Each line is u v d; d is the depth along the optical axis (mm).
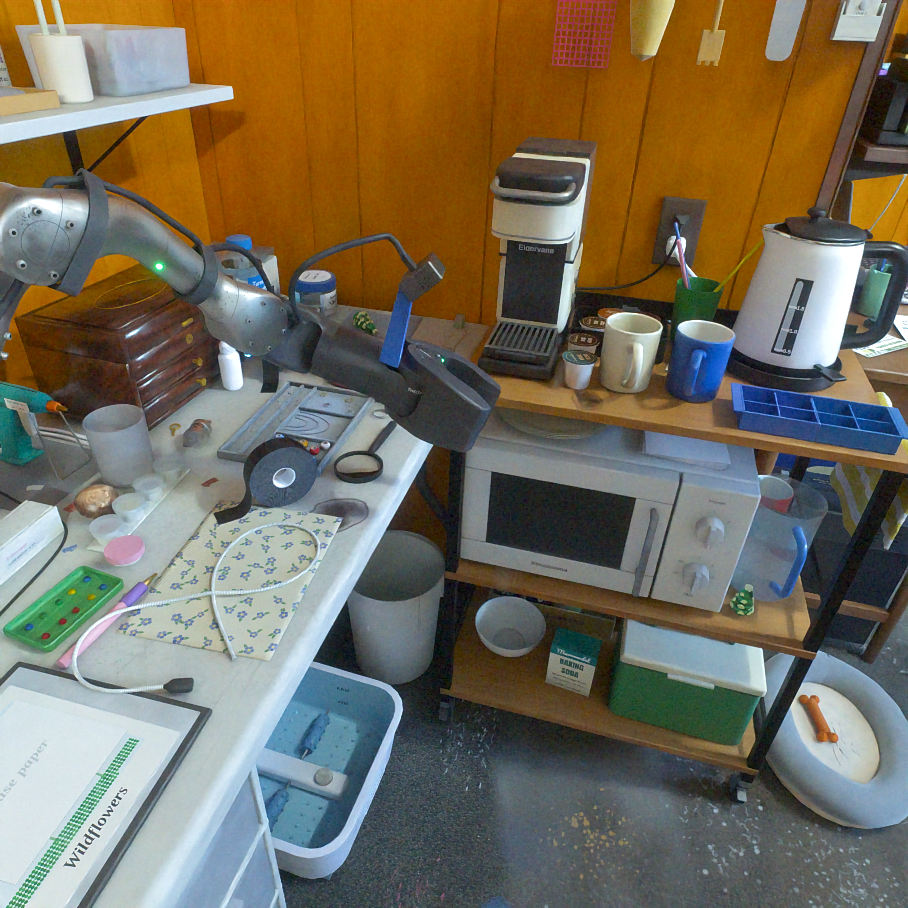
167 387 982
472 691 1357
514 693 1356
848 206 1615
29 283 504
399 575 1577
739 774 1274
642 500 1027
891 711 1402
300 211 1338
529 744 1396
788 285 962
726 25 1001
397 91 1173
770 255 980
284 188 1322
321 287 1296
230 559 757
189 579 729
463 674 1391
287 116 1247
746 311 1031
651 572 1094
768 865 1213
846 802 1235
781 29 953
